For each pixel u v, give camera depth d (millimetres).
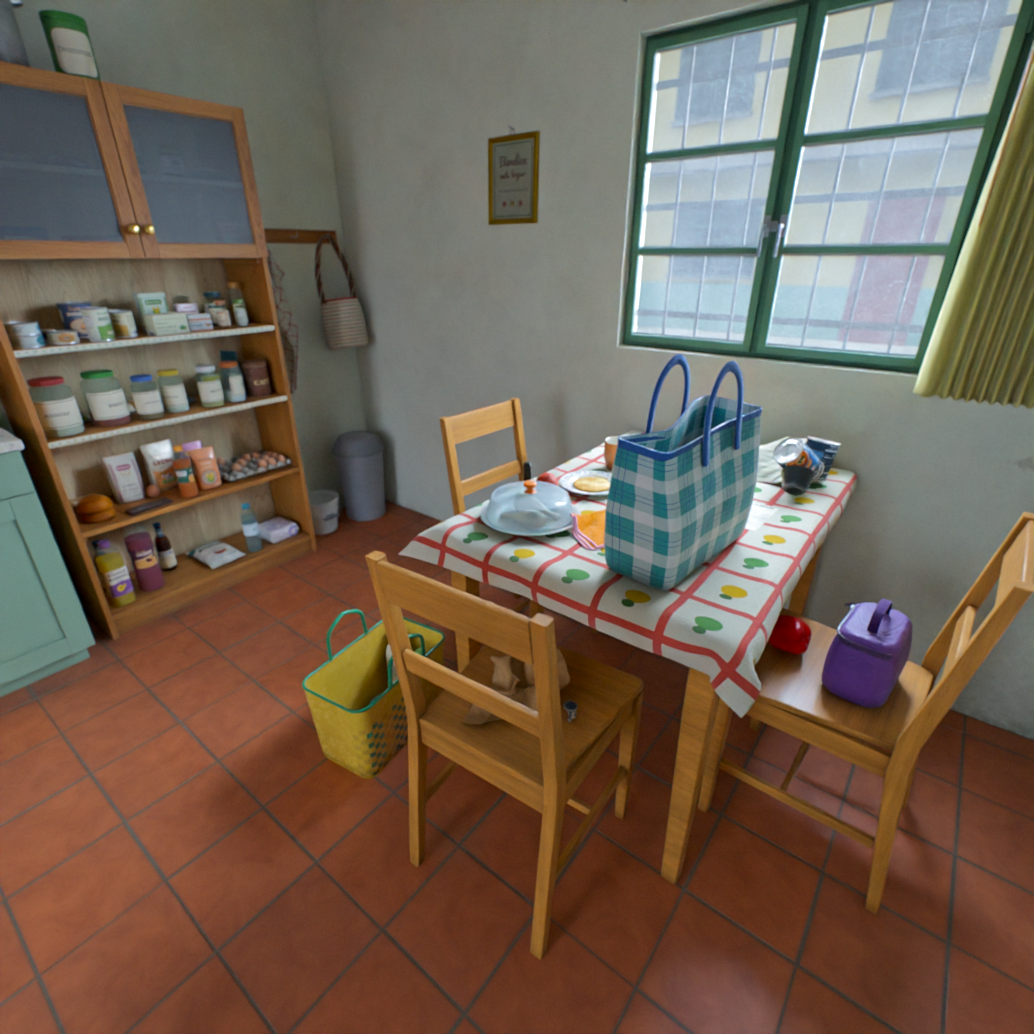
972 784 1609
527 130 2104
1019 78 1356
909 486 1730
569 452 2481
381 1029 1107
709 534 1189
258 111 2454
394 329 2907
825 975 1187
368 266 2869
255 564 2636
